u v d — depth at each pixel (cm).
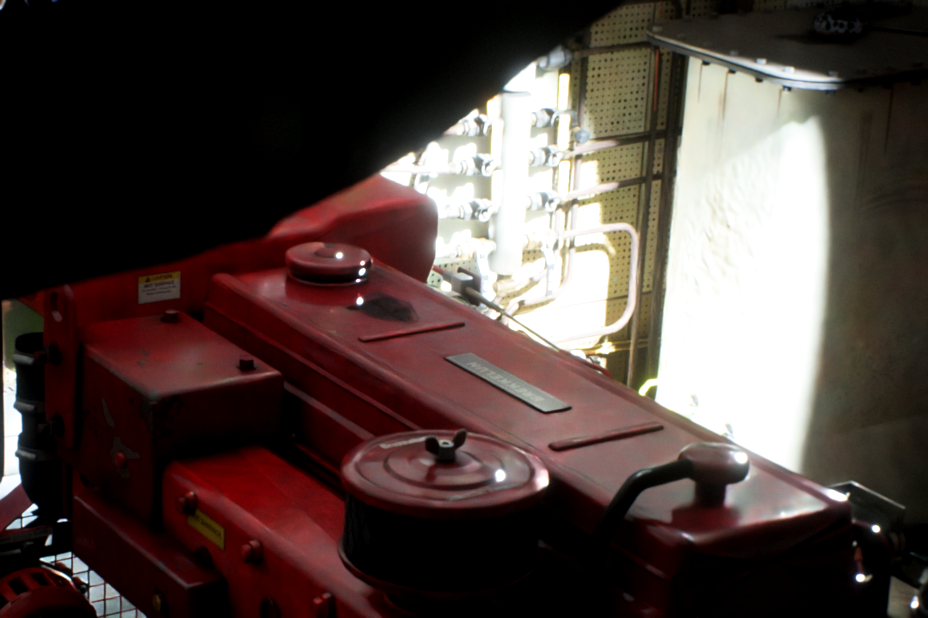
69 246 82.9
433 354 223.6
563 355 223.4
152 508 222.3
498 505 184.4
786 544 189.6
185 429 221.2
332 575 198.9
